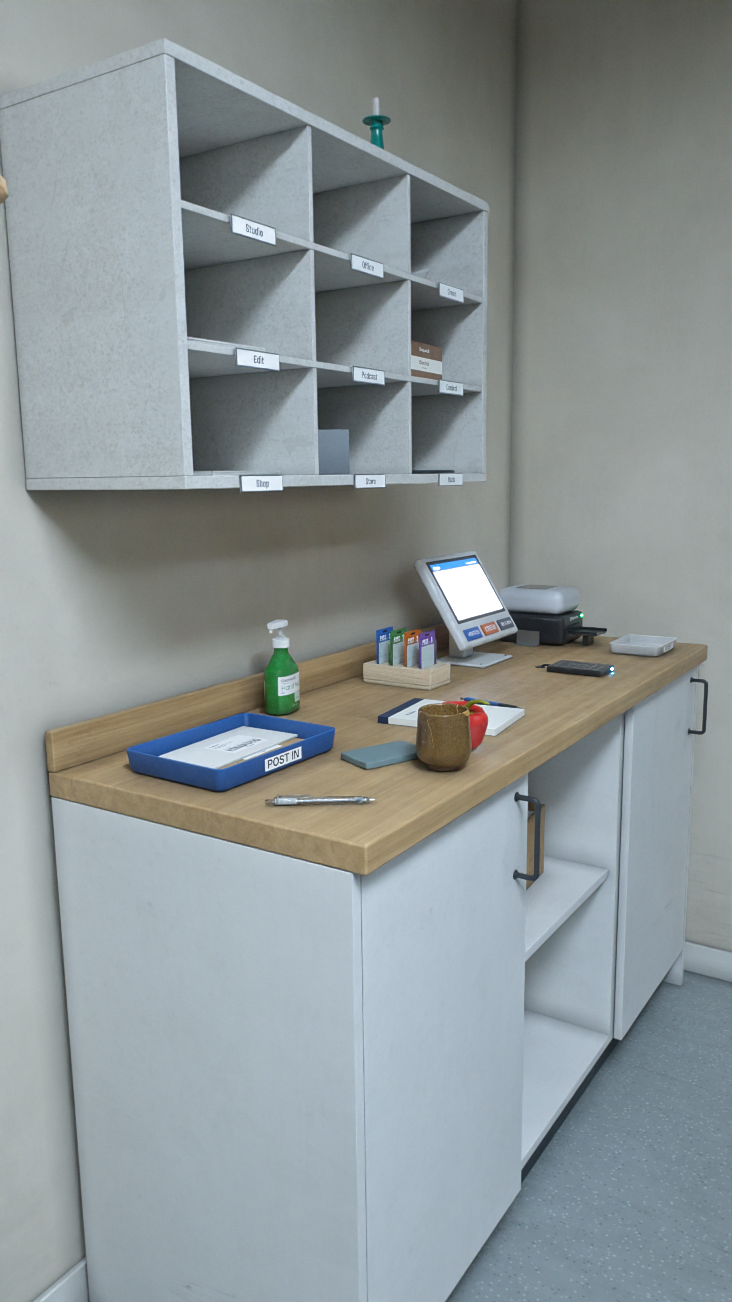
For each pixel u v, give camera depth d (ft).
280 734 4.965
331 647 6.530
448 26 7.089
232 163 4.552
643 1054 7.254
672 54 7.391
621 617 8.315
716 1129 6.416
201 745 4.780
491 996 4.853
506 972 4.988
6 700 4.394
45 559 4.506
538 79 7.974
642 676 6.515
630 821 6.575
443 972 4.374
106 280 3.897
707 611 7.911
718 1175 5.996
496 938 4.842
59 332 4.093
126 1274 4.858
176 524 5.201
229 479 4.053
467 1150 4.772
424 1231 4.444
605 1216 5.677
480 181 7.703
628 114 7.634
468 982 4.608
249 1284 4.351
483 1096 4.880
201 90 3.903
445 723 4.366
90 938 4.584
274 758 4.452
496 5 7.670
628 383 7.967
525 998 7.160
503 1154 5.174
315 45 5.828
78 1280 5.032
